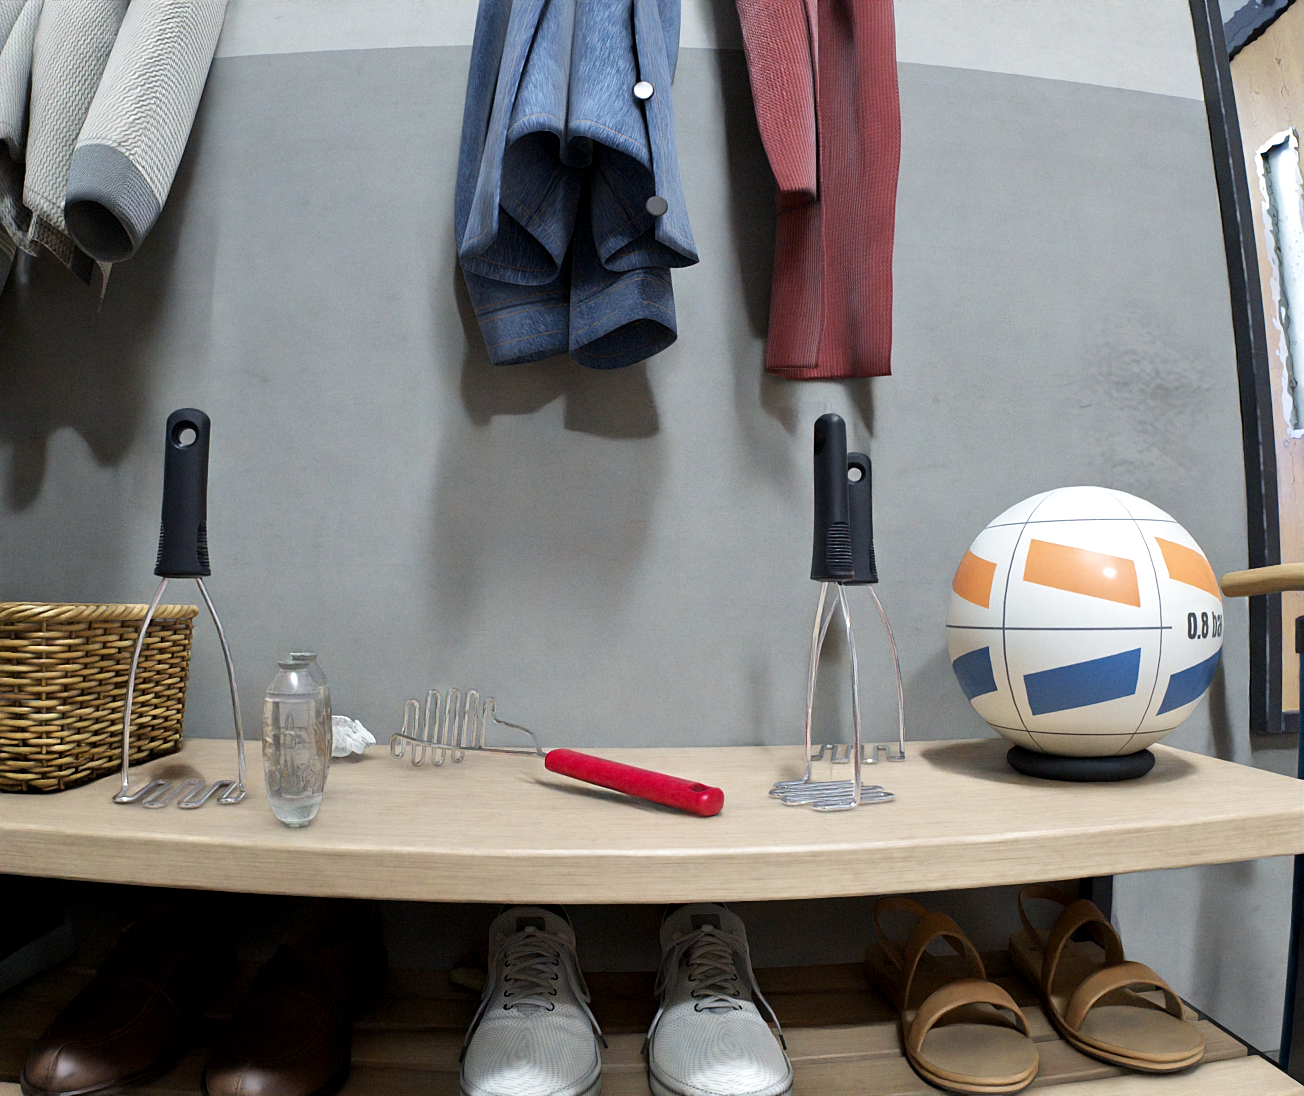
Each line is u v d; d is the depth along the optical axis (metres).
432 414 0.848
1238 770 0.624
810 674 0.644
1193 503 0.879
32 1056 0.503
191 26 0.679
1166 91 0.906
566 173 0.770
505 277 0.767
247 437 0.839
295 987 0.598
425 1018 0.672
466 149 0.771
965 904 0.845
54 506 0.826
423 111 0.864
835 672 0.852
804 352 0.802
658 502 0.853
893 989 0.689
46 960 0.686
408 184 0.859
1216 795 0.549
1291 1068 0.520
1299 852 0.498
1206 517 0.879
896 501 0.863
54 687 0.542
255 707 0.825
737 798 0.611
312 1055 0.544
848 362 0.856
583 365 0.805
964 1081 0.538
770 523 0.857
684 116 0.876
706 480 0.856
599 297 0.774
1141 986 0.689
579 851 0.480
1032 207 0.888
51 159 0.618
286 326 0.846
